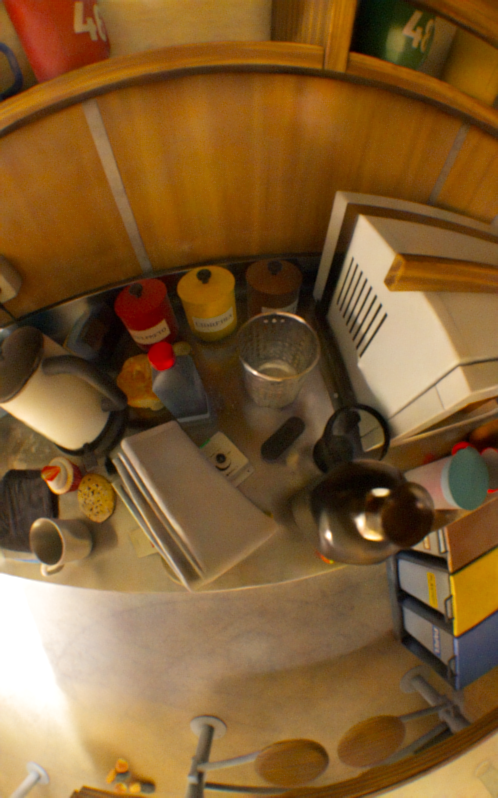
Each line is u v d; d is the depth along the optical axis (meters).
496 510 0.652
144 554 0.354
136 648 0.884
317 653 0.897
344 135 0.250
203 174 0.303
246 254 0.484
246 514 0.298
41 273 0.376
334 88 0.179
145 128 0.209
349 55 0.075
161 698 0.753
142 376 0.430
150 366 0.431
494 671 0.490
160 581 0.341
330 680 0.817
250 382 0.378
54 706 0.615
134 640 0.904
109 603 0.982
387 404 0.327
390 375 0.308
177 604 1.013
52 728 0.530
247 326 0.370
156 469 0.326
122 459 0.357
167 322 0.455
